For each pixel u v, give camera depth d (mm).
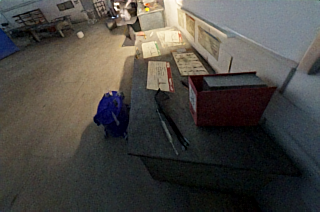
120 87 1545
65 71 2296
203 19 706
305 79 288
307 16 255
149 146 473
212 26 598
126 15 2444
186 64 831
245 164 370
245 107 397
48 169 947
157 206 662
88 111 1341
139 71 898
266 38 355
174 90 671
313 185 318
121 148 948
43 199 803
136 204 686
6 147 1207
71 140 1103
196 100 412
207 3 643
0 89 2319
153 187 727
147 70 885
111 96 1084
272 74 368
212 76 432
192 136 466
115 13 5798
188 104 582
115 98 1052
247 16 406
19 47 5324
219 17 563
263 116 437
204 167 458
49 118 1393
